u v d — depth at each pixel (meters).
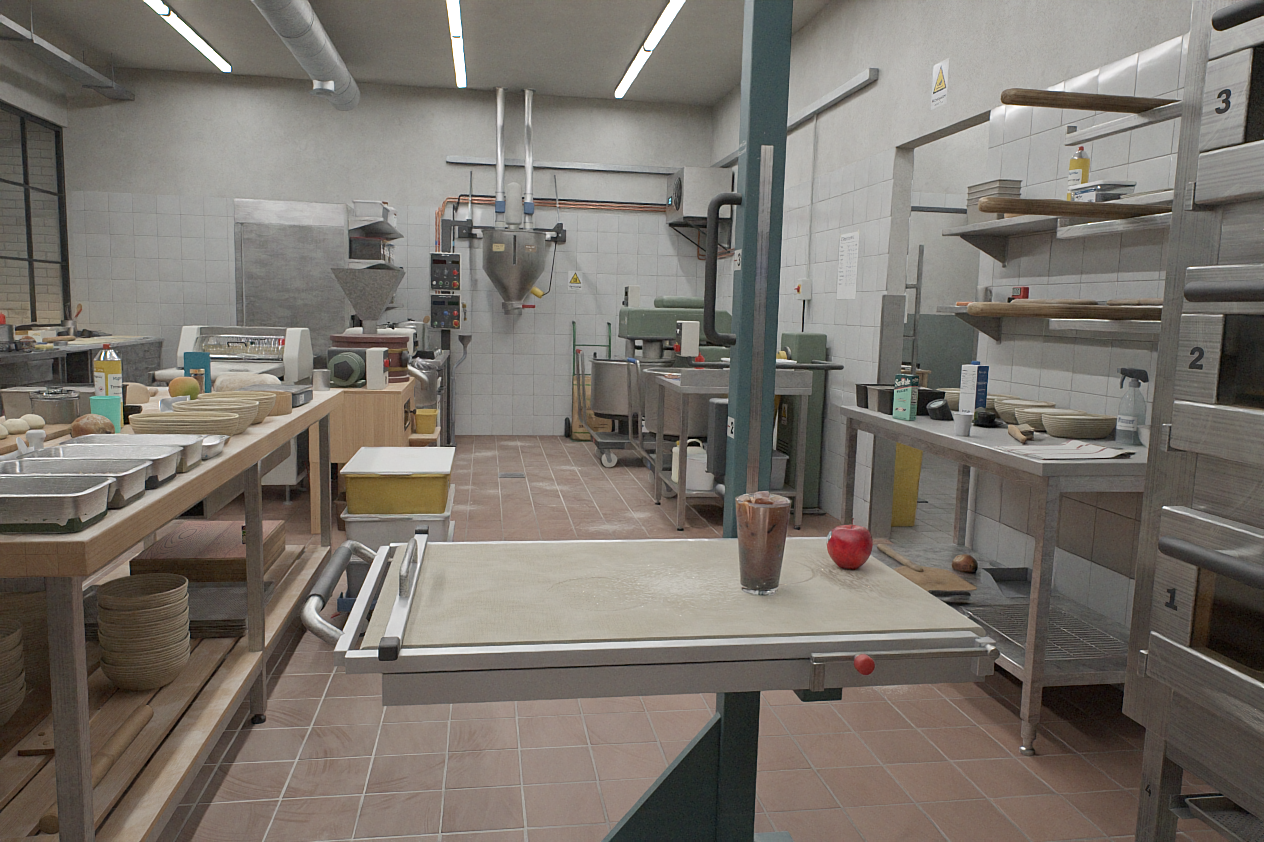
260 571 2.703
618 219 9.002
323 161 8.497
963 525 4.151
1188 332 1.266
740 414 1.843
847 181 5.631
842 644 1.262
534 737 2.723
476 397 9.002
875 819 2.328
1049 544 2.615
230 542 3.458
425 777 2.475
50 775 1.994
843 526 1.620
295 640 3.444
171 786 1.963
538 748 2.658
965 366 3.522
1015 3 3.851
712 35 6.715
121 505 1.611
